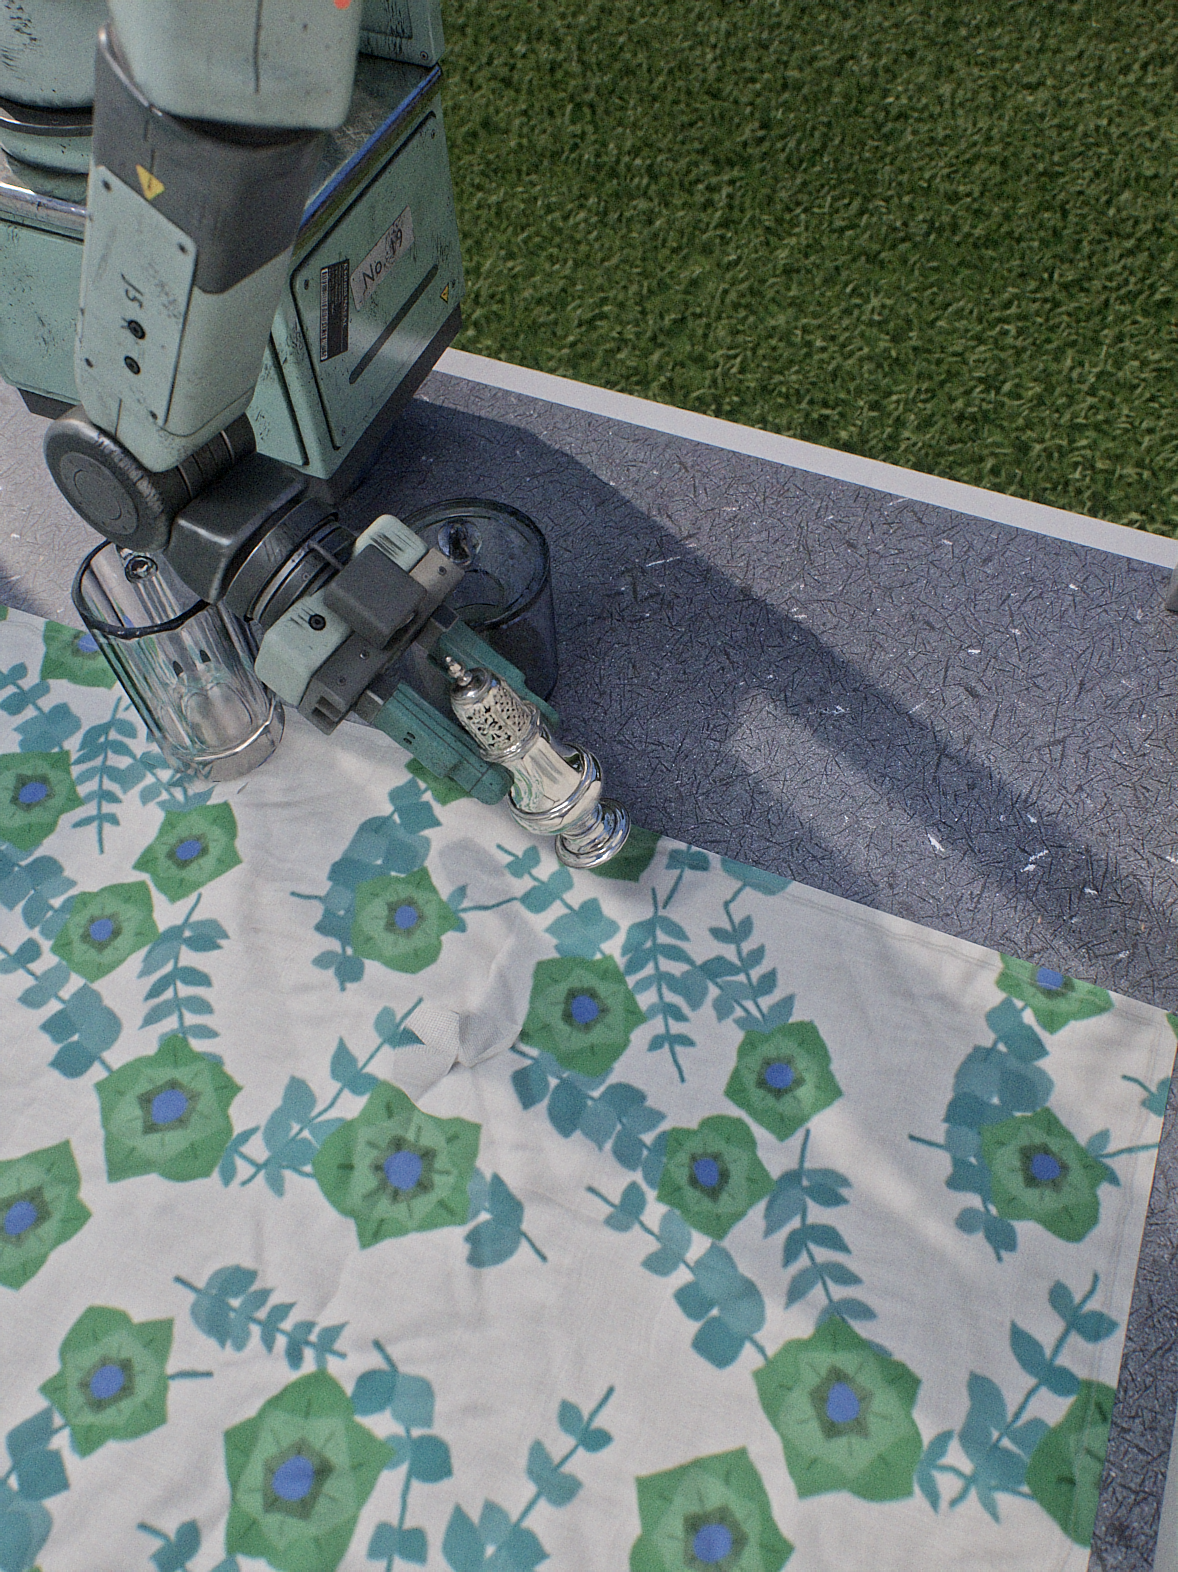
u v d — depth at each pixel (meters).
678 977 0.677
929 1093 0.640
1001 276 2.125
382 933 0.695
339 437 0.765
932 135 2.327
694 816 0.733
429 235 0.791
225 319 0.475
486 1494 0.548
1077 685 0.778
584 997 0.672
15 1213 0.617
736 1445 0.556
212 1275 0.599
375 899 0.707
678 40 2.529
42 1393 0.573
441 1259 0.601
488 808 0.738
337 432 0.761
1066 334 2.022
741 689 0.782
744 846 0.721
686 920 0.696
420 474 0.890
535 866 0.716
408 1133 0.629
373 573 0.565
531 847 0.723
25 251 0.707
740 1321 0.583
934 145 2.303
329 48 0.388
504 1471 0.552
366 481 0.887
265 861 0.721
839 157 2.293
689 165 2.303
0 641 0.814
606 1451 0.556
